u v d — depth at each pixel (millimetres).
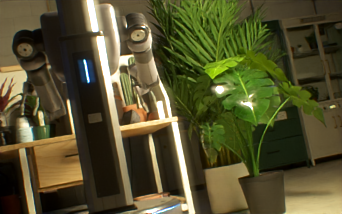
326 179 4017
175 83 3251
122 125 2748
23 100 2454
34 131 2689
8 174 5325
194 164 5370
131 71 2582
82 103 1799
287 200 3217
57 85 3088
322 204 2777
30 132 2536
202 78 2888
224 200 3133
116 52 1962
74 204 4881
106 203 1770
